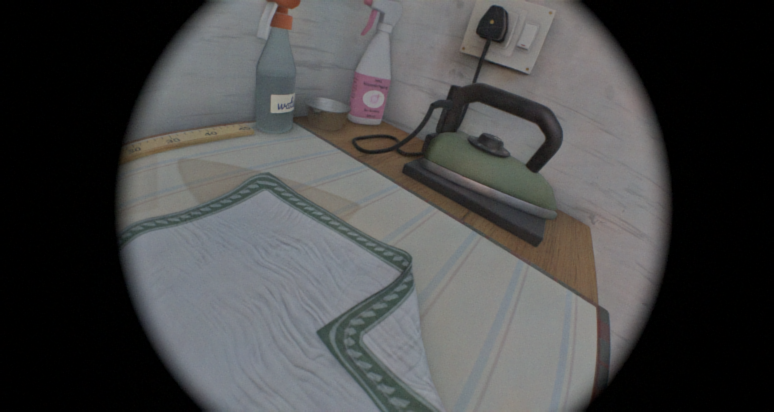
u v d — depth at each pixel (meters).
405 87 0.587
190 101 0.335
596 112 0.384
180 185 0.222
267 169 0.287
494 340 0.177
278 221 0.219
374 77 0.503
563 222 0.412
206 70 0.330
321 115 0.443
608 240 0.434
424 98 0.568
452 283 0.215
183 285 0.145
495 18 0.369
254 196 0.235
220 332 0.128
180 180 0.228
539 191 0.344
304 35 0.426
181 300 0.136
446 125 0.389
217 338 0.125
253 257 0.180
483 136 0.363
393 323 0.161
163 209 0.191
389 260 0.213
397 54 0.569
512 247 0.305
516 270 0.253
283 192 0.253
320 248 0.201
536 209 0.351
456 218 0.311
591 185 0.426
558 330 0.198
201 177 0.241
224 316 0.136
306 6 0.395
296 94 0.484
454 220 0.302
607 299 0.463
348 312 0.164
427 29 0.507
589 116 0.393
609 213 0.420
